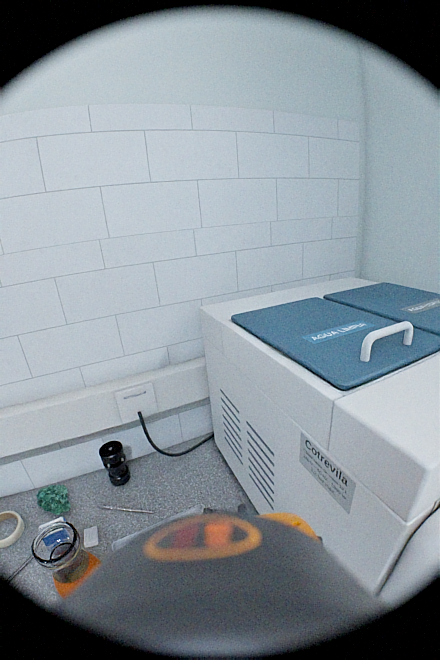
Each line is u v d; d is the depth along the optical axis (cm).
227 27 50.8
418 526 23.0
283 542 5.2
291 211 70.2
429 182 60.7
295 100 62.1
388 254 76.5
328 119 66.0
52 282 54.4
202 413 79.0
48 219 50.6
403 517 21.5
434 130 55.2
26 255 51.0
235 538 5.1
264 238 69.6
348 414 26.0
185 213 60.4
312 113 64.7
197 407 77.7
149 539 5.7
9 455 56.8
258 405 44.5
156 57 48.6
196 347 71.7
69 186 50.3
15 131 43.5
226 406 59.9
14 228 48.7
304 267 77.1
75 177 50.2
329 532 32.7
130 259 59.0
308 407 31.9
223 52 52.7
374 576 25.8
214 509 59.3
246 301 62.8
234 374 51.3
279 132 62.5
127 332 63.6
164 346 68.2
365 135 72.5
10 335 54.0
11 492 63.8
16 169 45.8
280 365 35.6
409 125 60.4
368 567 26.6
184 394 69.5
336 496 30.0
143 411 65.3
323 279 81.0
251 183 63.9
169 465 72.0
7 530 54.5
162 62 49.4
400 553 24.0
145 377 65.2
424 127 57.2
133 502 62.1
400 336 37.5
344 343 37.1
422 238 66.2
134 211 56.3
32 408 56.4
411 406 25.3
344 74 64.3
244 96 57.6
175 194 58.4
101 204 53.5
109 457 62.7
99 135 49.4
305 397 32.0
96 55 44.5
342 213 76.5
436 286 65.7
